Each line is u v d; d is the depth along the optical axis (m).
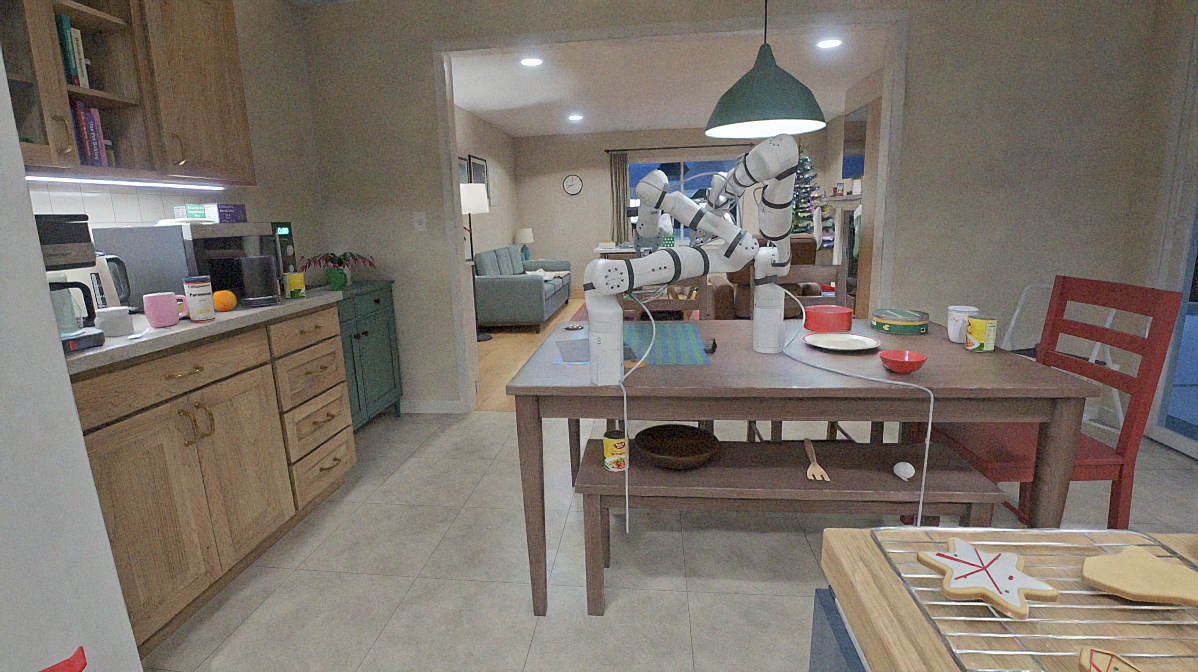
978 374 1.397
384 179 3.129
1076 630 0.337
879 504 1.449
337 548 1.983
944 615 0.358
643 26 2.792
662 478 1.522
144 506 1.393
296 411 2.018
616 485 1.492
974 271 2.850
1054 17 2.568
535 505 1.532
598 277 1.343
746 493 1.450
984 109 2.689
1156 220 2.534
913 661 0.322
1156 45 2.512
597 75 4.726
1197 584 0.338
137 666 1.193
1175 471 2.301
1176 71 2.404
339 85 3.049
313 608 1.668
